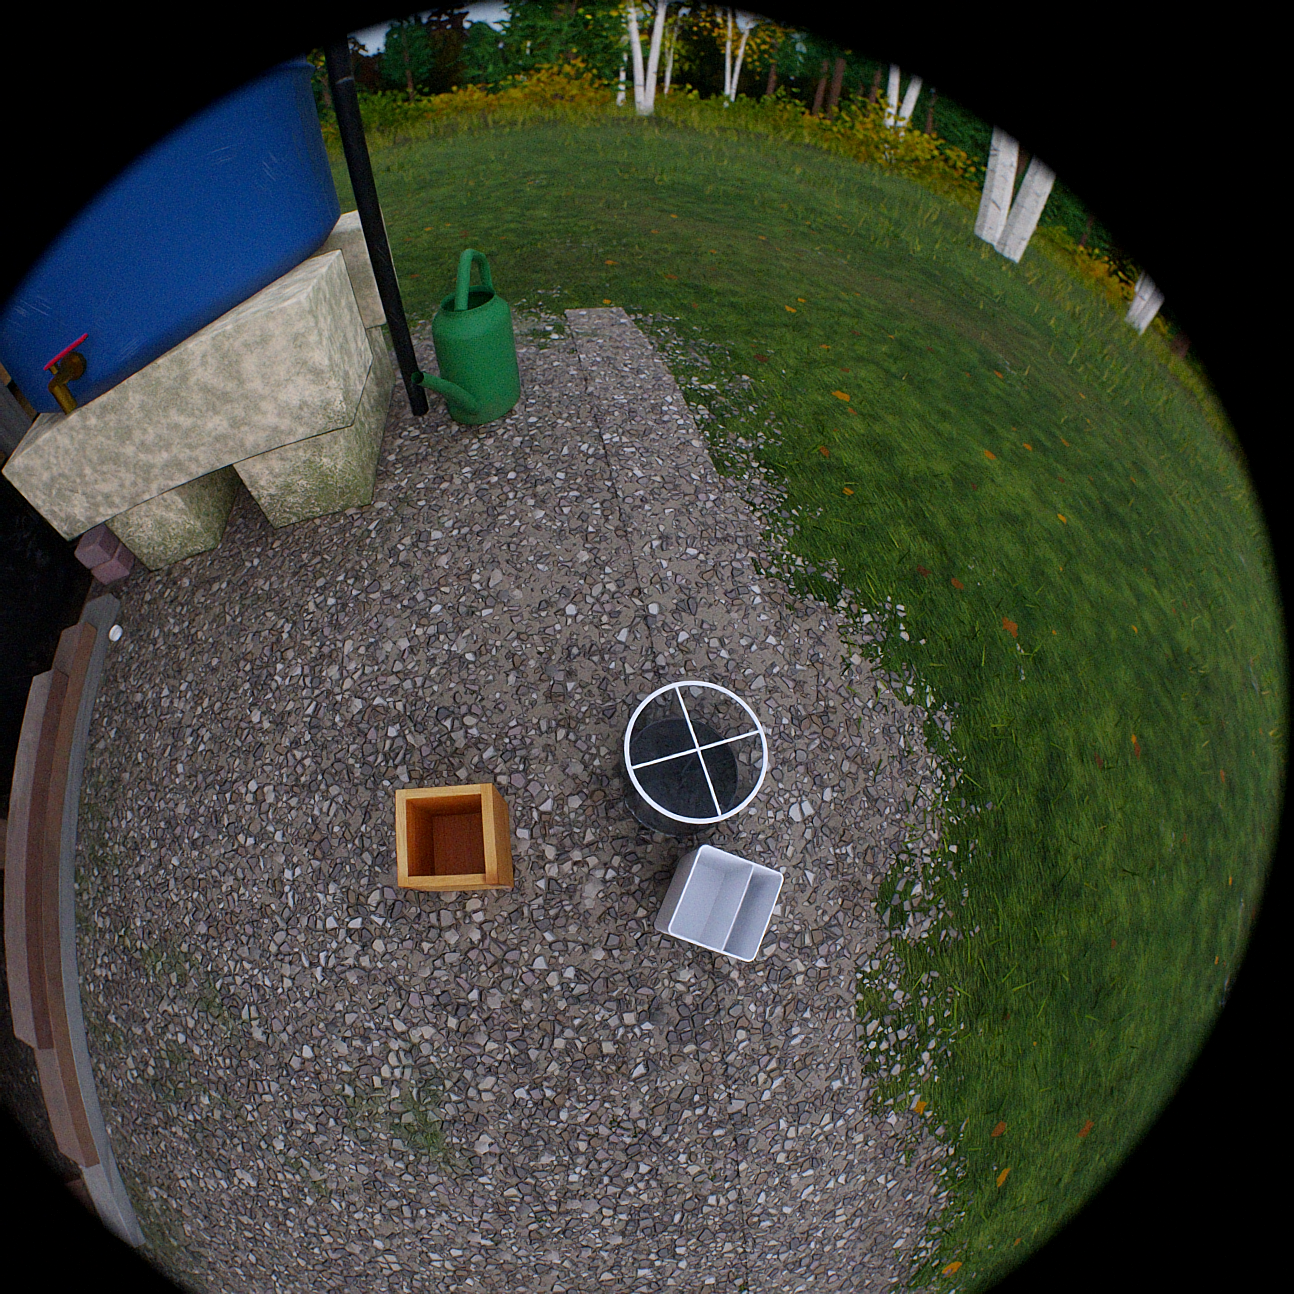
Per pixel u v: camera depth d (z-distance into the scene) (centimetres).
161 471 49.4
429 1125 42.8
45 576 58.1
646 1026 48.0
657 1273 34.1
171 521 63.8
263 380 43.9
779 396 85.7
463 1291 32.2
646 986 49.7
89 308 22.8
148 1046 42.2
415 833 48.5
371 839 55.6
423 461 78.4
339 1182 38.3
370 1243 34.6
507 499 74.4
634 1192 39.6
